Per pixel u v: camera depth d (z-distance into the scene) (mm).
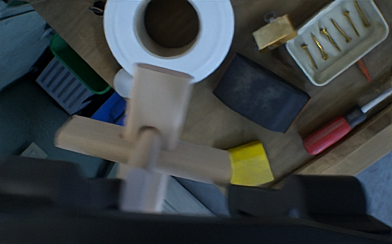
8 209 64
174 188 1565
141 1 362
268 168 508
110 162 1401
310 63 431
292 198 86
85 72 1014
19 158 81
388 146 466
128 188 115
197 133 496
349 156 478
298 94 423
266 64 440
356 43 413
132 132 145
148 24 426
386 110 450
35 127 1169
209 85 460
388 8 390
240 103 431
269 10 407
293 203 85
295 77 446
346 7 393
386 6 389
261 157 494
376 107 456
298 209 82
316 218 75
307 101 445
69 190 82
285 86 417
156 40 435
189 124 490
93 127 151
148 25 427
